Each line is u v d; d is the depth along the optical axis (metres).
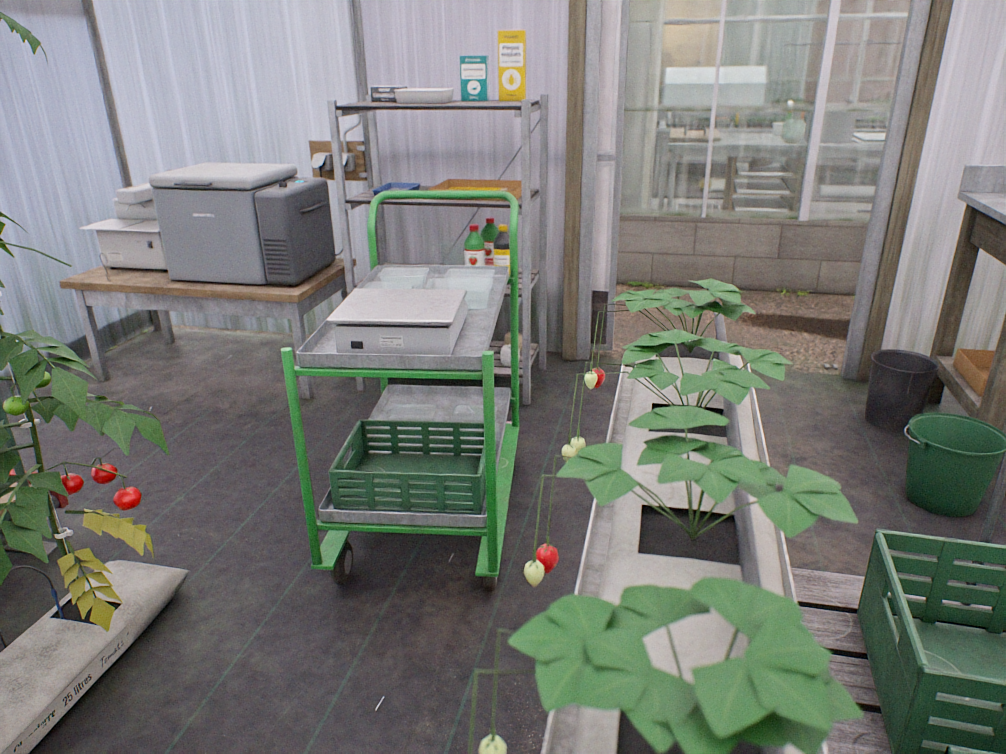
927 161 2.989
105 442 2.912
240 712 1.700
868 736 0.998
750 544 0.652
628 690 0.430
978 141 2.921
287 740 1.628
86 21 3.491
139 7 3.455
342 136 3.488
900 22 9.042
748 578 0.611
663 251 4.694
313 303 3.239
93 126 3.593
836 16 3.981
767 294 4.582
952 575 1.140
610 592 0.650
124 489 1.735
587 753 0.501
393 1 3.196
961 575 1.136
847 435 2.885
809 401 3.170
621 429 1.181
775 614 0.469
